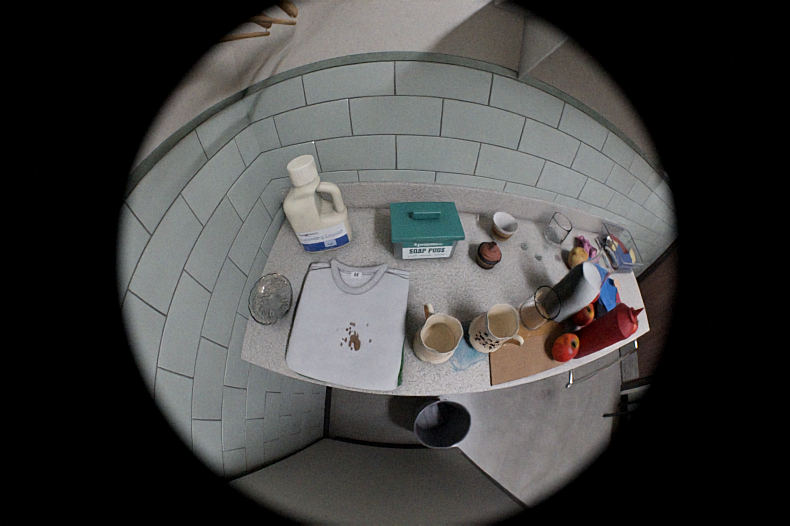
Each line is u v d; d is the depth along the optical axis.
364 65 0.278
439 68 0.278
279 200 0.595
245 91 0.269
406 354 0.391
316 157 0.479
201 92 0.154
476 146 0.431
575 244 0.542
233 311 0.389
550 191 0.497
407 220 0.462
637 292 0.406
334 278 0.452
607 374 0.876
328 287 0.437
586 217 0.525
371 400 1.044
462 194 0.547
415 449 0.740
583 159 0.365
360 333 0.383
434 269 0.498
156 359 0.123
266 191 0.514
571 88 0.217
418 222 0.459
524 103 0.302
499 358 0.369
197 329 0.254
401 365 0.361
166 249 0.184
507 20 0.138
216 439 0.183
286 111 0.354
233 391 0.318
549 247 0.534
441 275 0.489
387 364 0.342
